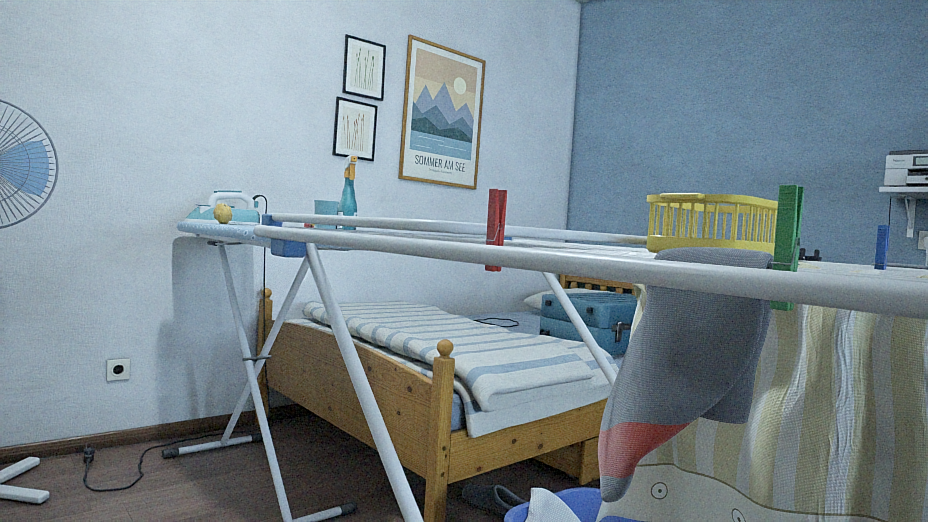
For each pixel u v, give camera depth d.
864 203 2.589
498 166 3.419
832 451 0.475
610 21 3.643
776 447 0.503
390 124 2.893
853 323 0.463
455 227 0.557
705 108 3.170
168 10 2.173
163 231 2.228
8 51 1.851
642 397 0.419
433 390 1.583
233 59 2.354
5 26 1.839
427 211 3.092
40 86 1.921
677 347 0.409
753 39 2.974
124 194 2.126
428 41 2.991
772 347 0.526
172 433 2.290
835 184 2.681
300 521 1.677
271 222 0.801
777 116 2.883
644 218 3.446
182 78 2.229
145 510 1.707
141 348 2.204
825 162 2.715
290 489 1.928
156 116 2.178
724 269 0.302
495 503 1.844
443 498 1.592
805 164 2.782
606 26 3.666
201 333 2.354
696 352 0.399
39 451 1.984
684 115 3.263
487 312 3.450
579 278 3.732
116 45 2.066
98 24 2.021
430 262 3.132
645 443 0.407
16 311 1.925
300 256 0.728
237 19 2.351
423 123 3.020
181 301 2.293
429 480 1.590
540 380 1.729
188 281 2.305
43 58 1.919
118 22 2.063
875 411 0.470
